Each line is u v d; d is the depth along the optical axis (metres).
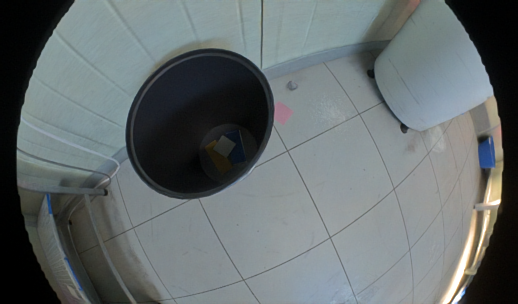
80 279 0.346
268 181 0.497
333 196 0.489
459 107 0.227
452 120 0.536
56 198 0.330
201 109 0.398
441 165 0.499
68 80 0.134
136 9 0.133
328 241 0.469
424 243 0.449
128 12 0.128
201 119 0.435
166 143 0.328
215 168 0.499
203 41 0.280
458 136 0.522
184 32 0.235
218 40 0.297
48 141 0.168
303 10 0.287
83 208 0.477
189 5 0.184
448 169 0.495
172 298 0.435
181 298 0.436
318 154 0.508
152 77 0.229
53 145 0.193
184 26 0.222
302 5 0.270
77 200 0.357
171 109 0.317
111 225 0.472
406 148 0.510
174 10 0.179
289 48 0.423
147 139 0.262
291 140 0.514
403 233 0.463
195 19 0.219
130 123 0.220
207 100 0.375
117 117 0.323
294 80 0.545
